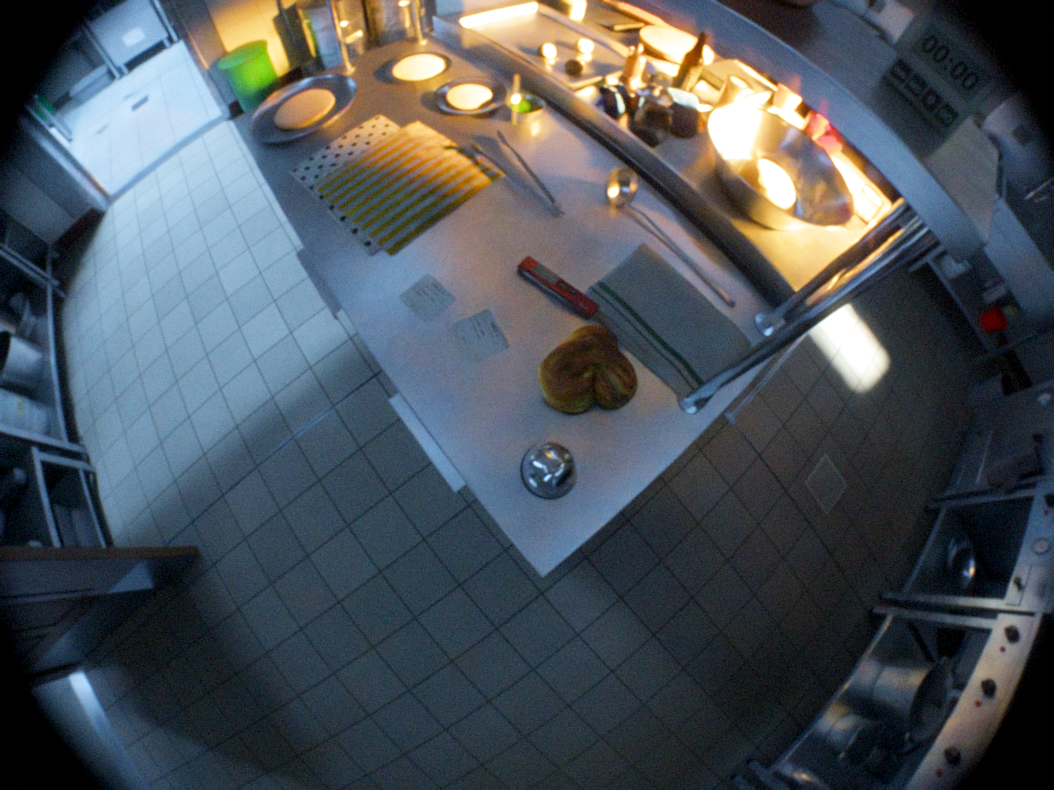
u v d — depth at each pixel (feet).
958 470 4.591
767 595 4.373
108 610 2.956
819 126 2.374
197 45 4.469
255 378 4.715
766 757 3.647
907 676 3.139
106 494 3.973
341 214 2.256
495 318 2.124
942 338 6.011
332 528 4.279
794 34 0.618
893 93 0.613
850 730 3.059
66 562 1.958
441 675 3.886
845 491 4.856
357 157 2.411
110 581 2.671
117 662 3.256
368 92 2.687
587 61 2.994
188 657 3.515
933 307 6.241
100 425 4.249
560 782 3.529
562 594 4.274
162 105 6.582
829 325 5.680
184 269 5.125
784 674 4.042
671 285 2.217
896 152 0.547
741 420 5.047
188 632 3.625
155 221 5.398
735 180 2.238
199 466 4.299
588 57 3.022
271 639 3.783
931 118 0.586
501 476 1.889
